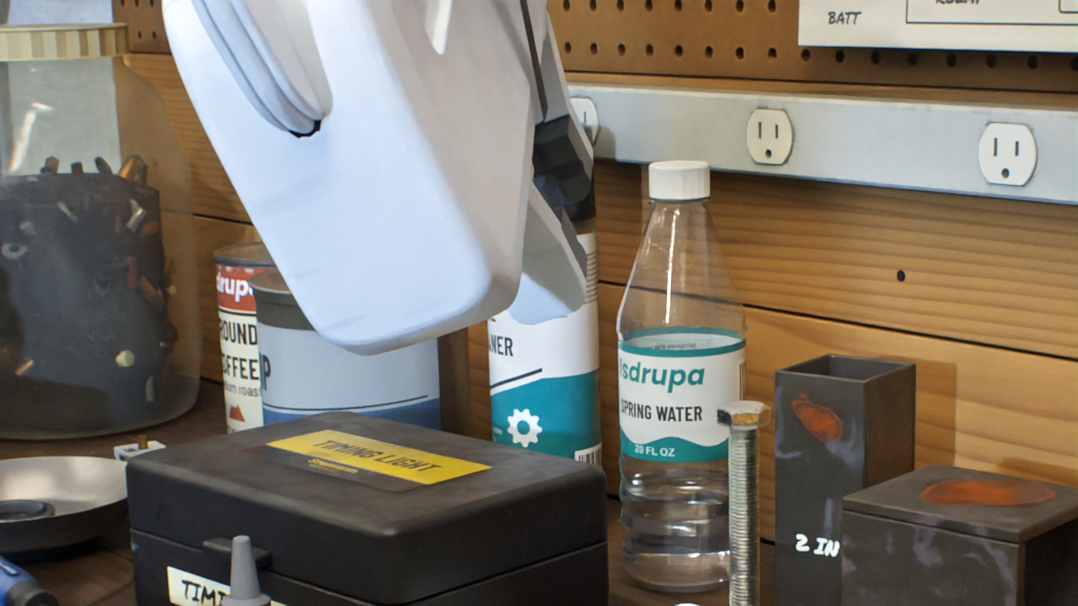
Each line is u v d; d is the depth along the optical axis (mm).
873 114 986
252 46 300
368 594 895
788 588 977
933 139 959
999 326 986
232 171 322
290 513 924
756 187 1099
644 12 1141
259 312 1195
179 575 1000
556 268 416
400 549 885
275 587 944
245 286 1336
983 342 996
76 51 1384
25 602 999
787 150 1034
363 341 340
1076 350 953
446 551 905
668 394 1021
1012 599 812
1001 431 997
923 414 1035
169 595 1011
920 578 840
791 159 1035
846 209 1050
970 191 948
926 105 961
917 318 1026
